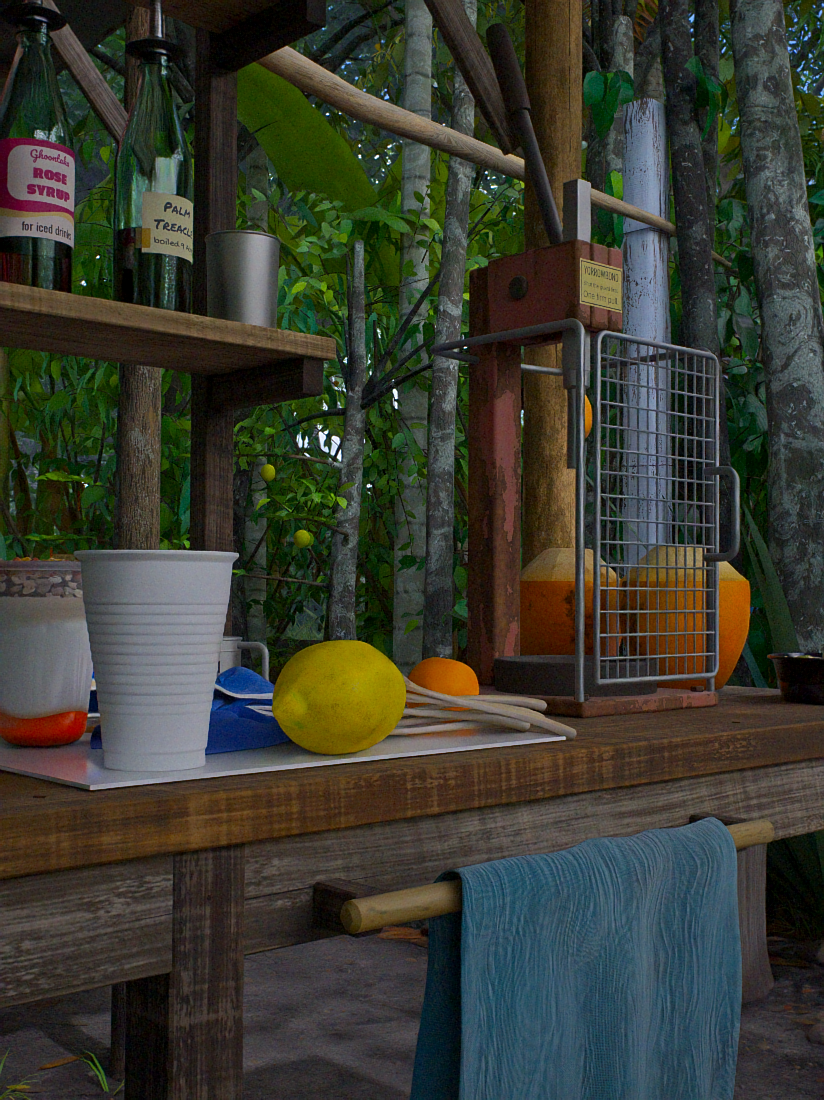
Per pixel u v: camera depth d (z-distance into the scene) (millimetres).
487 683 1315
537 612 1552
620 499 6082
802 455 3930
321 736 806
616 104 5790
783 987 3233
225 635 1388
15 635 847
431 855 823
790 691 1300
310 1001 3098
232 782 734
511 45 1409
